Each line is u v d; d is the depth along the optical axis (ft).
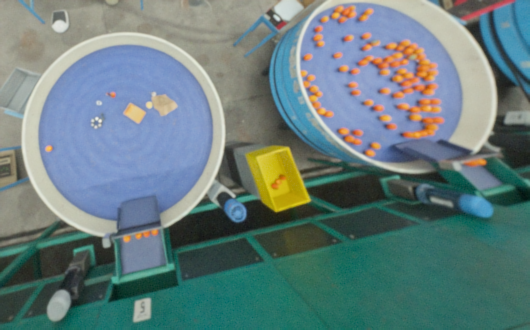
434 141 4.662
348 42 5.152
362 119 4.765
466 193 3.521
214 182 5.109
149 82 4.957
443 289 2.151
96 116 4.795
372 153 4.454
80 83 4.956
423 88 4.729
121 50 5.124
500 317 1.824
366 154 4.543
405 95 4.877
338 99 4.861
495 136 4.598
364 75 4.978
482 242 2.604
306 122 4.775
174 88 4.925
